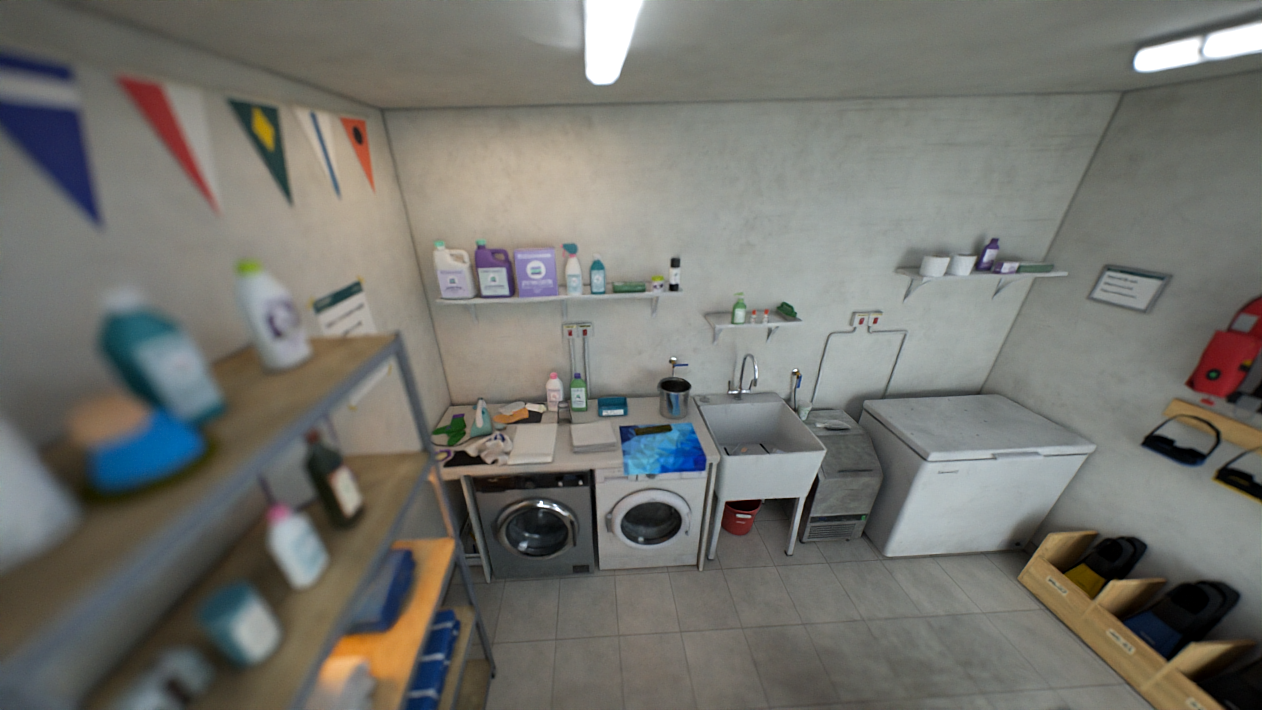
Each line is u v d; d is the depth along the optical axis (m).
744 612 2.041
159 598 0.785
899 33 0.962
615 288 1.926
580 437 1.952
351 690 0.924
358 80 1.249
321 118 1.324
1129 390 1.845
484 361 2.303
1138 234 1.793
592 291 1.932
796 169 1.908
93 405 0.493
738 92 1.601
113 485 0.509
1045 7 0.830
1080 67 1.352
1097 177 1.928
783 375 2.438
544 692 1.745
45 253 0.642
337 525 0.962
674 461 1.850
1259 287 1.474
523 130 1.784
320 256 1.296
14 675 0.343
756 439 2.470
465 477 1.891
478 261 1.844
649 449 1.919
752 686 1.745
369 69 1.133
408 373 1.091
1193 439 1.653
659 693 1.731
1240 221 1.511
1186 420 1.657
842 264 2.133
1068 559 2.064
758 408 2.380
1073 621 1.897
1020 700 1.674
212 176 0.931
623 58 1.099
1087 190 1.969
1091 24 0.939
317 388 0.782
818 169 1.913
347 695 0.914
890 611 2.026
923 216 2.037
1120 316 1.865
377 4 0.726
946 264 1.949
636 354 2.326
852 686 1.735
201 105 0.910
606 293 1.959
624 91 1.521
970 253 2.137
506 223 1.962
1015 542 2.255
